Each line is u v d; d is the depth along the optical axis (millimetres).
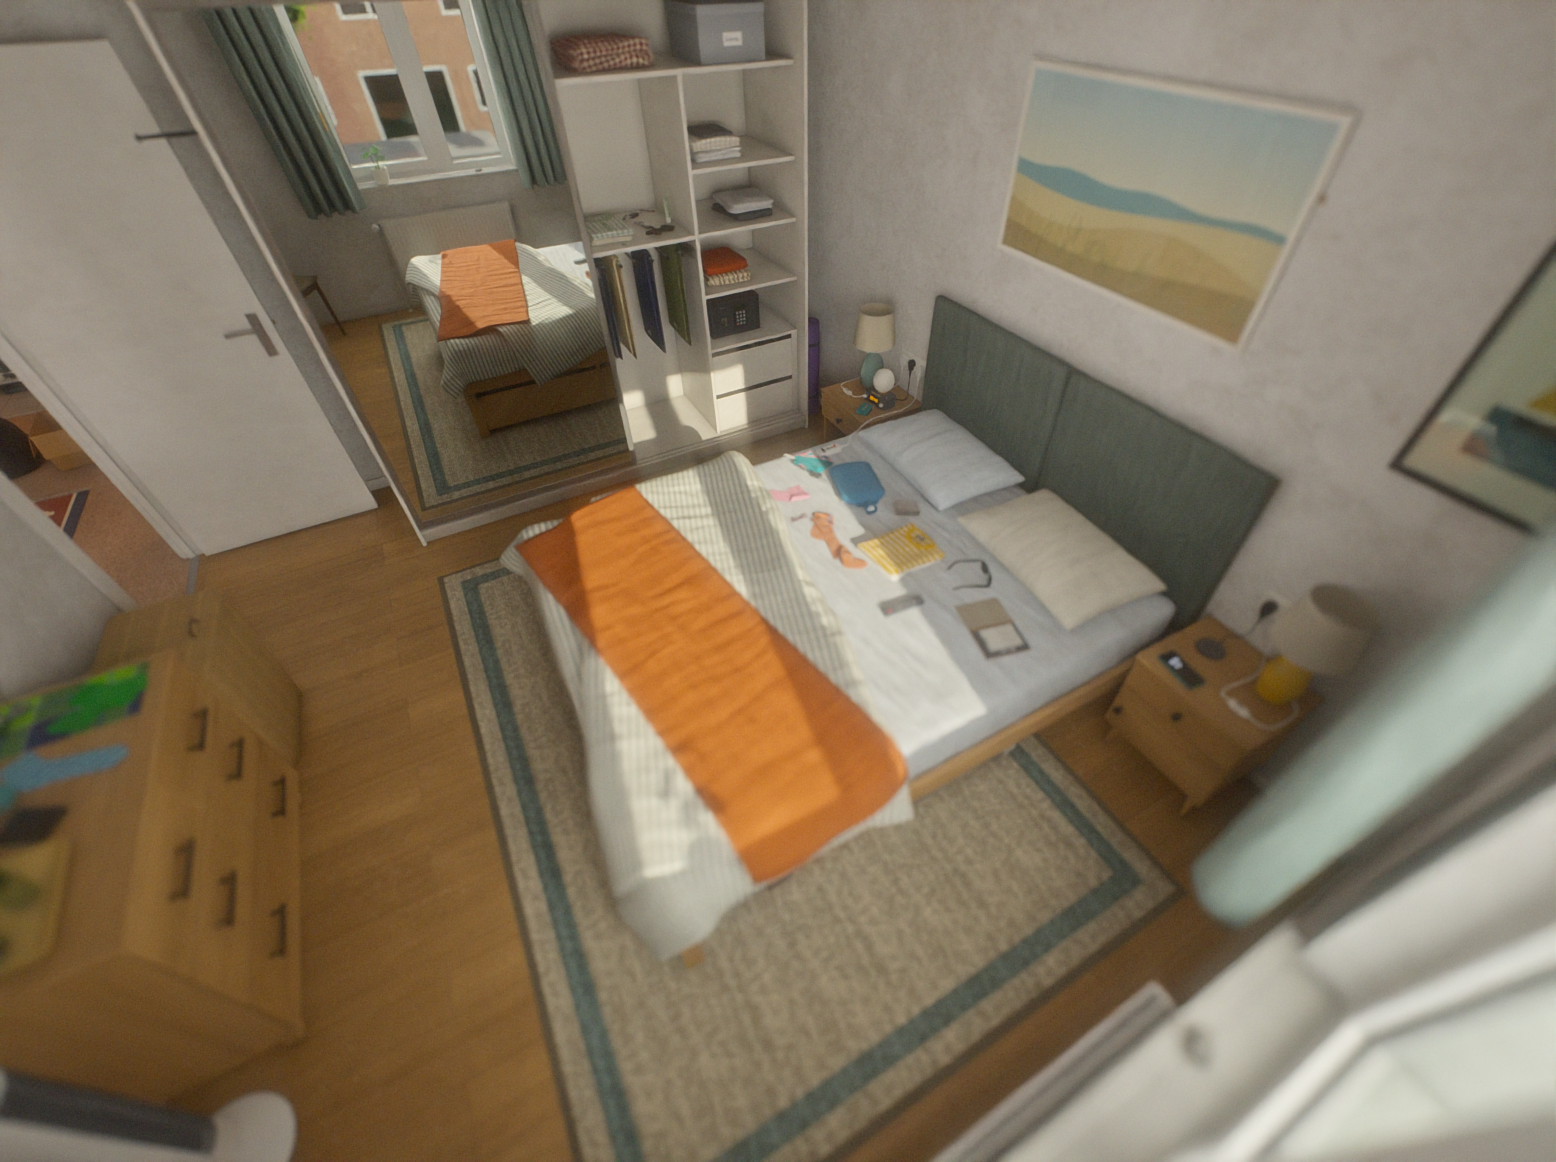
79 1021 1441
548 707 2752
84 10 2355
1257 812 1239
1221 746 2081
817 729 1929
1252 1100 1083
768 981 2027
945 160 2770
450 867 2286
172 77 2105
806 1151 1744
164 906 1536
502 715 2724
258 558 3431
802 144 3214
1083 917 2153
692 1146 1752
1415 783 964
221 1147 1622
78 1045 1482
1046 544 2416
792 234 3593
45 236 2491
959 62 2535
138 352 2821
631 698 2005
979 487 2771
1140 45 1947
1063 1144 1046
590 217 3354
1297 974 1214
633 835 1718
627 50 2813
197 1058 1717
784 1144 1754
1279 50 1666
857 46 2995
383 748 2623
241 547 3494
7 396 4667
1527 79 1333
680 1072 1866
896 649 2244
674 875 1679
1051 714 2273
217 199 2811
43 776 1651
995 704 2094
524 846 2332
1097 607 2271
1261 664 2226
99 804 1601
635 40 2802
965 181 2714
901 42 2757
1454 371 1586
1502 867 888
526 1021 1961
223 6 2077
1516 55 1334
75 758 1687
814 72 3332
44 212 2454
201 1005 1602
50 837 1543
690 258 3467
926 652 2233
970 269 2861
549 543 2579
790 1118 1792
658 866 1652
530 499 3632
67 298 2619
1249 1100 1083
